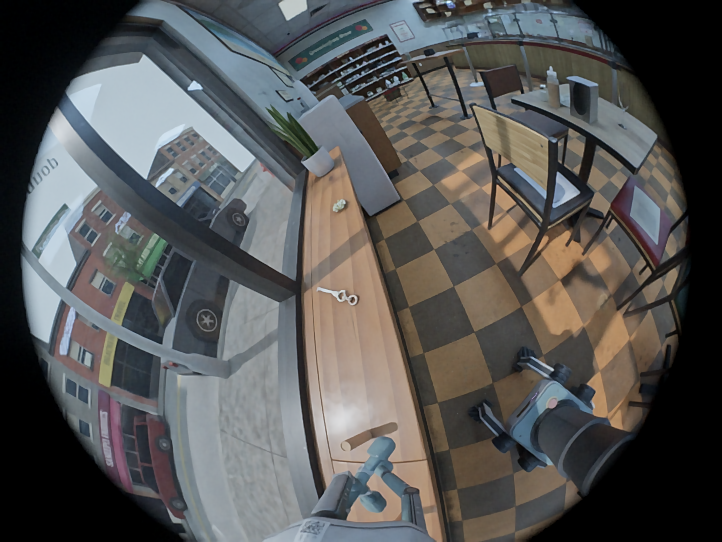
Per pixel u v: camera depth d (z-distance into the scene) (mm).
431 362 868
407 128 2357
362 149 1216
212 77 481
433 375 822
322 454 237
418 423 212
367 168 1341
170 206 247
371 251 457
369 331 352
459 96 1567
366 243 479
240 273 394
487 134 522
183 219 271
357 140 1158
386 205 1642
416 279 1183
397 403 249
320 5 1571
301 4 1267
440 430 622
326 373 347
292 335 426
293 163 1019
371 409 262
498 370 647
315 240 612
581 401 169
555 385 259
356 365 326
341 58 3727
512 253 888
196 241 296
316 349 393
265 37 1981
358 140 1160
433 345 914
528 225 883
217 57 472
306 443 251
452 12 1984
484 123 485
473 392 658
